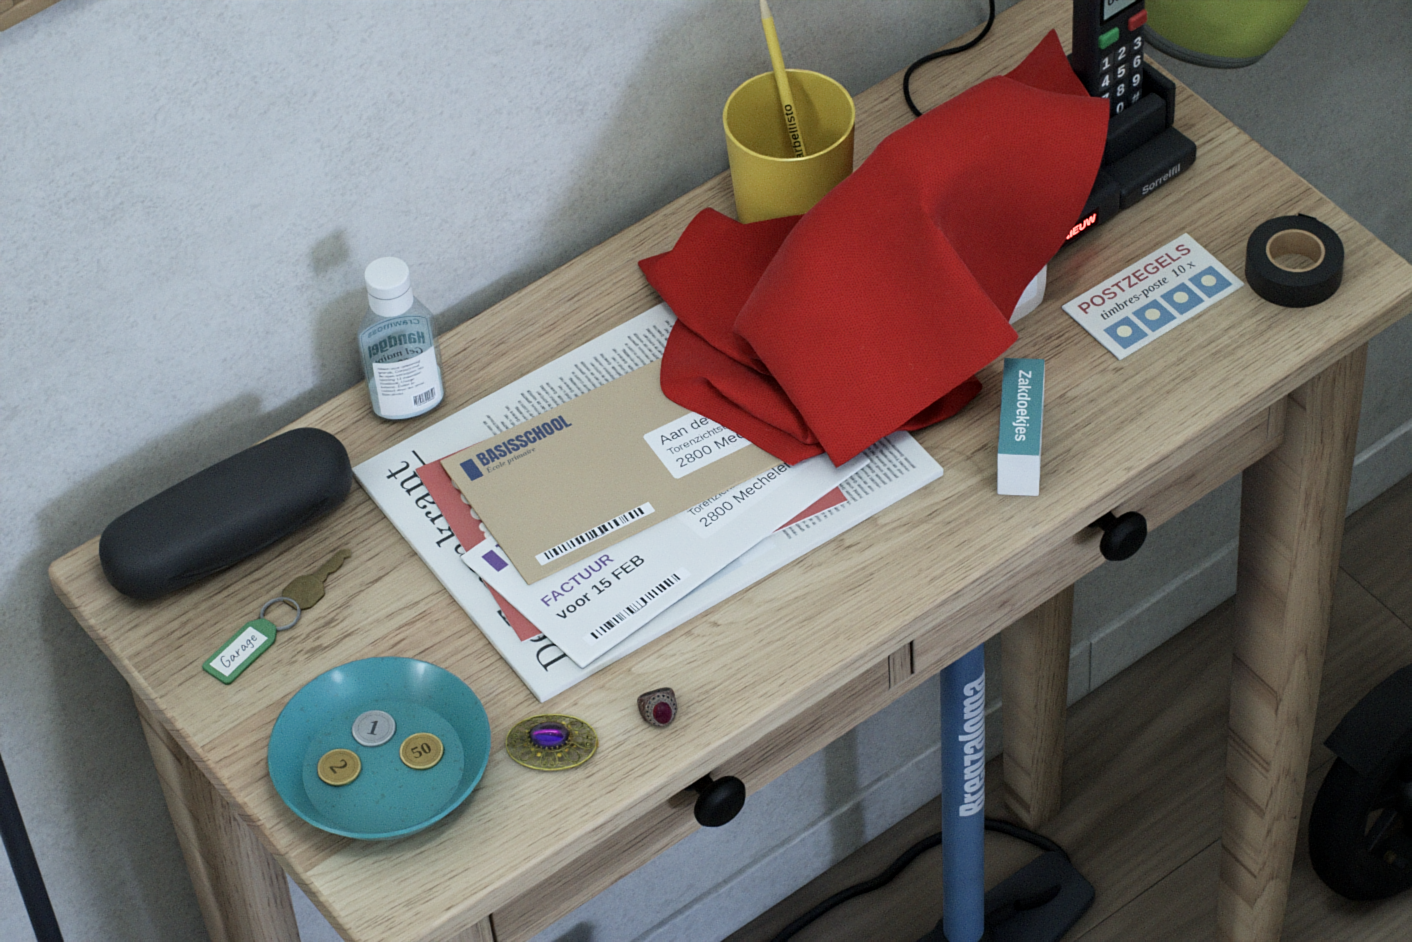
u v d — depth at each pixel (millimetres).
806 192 2215
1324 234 2238
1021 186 2124
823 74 2369
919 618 2093
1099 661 3068
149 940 2474
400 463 2178
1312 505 2372
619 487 2148
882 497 2139
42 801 2312
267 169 2098
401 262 2134
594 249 2293
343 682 2058
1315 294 2219
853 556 2119
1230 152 2316
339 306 2209
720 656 2078
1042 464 2156
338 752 2040
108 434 2147
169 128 2028
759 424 2171
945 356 2129
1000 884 2954
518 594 2103
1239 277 2245
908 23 2392
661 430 2175
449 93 2156
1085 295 2240
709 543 2119
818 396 2136
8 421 2087
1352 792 2812
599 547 2119
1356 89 2794
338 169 2135
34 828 2324
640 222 2306
